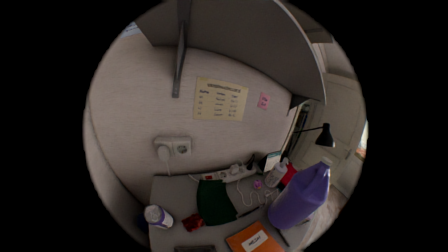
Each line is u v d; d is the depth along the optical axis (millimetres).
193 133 316
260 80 331
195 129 312
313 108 970
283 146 701
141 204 329
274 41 101
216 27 95
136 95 172
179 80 217
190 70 219
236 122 374
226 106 322
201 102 279
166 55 164
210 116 314
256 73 309
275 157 488
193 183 335
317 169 134
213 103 298
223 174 398
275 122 498
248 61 244
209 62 229
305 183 152
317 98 289
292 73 208
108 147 150
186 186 310
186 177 355
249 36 111
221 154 419
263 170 486
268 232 147
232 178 375
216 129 349
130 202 220
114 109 137
